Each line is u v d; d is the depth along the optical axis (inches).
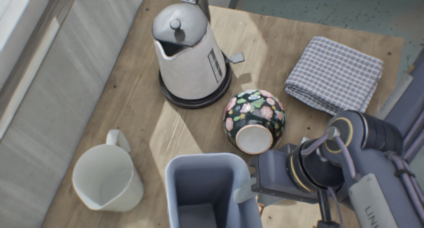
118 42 47.59
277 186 23.86
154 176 41.73
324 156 21.87
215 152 41.91
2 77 35.37
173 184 27.18
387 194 18.27
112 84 46.37
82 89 42.91
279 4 90.87
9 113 34.48
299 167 23.01
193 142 42.61
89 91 44.21
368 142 20.00
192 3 38.50
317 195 23.19
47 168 40.45
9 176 35.80
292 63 44.67
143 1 50.21
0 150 34.11
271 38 46.16
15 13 35.87
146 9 49.69
